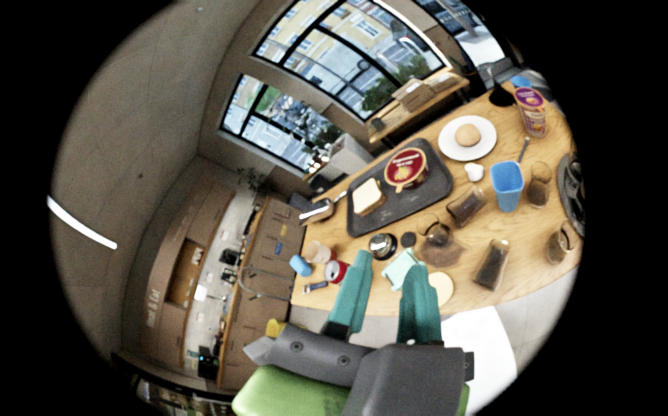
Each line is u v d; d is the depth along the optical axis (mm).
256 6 533
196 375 1131
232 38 911
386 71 1320
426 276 97
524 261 119
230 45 1011
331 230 688
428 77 1196
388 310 325
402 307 96
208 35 589
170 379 670
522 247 133
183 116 1431
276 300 2137
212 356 1283
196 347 1467
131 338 761
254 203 3173
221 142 2474
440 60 921
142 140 921
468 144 286
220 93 1649
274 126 2299
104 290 590
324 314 1692
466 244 248
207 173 2772
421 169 369
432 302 75
